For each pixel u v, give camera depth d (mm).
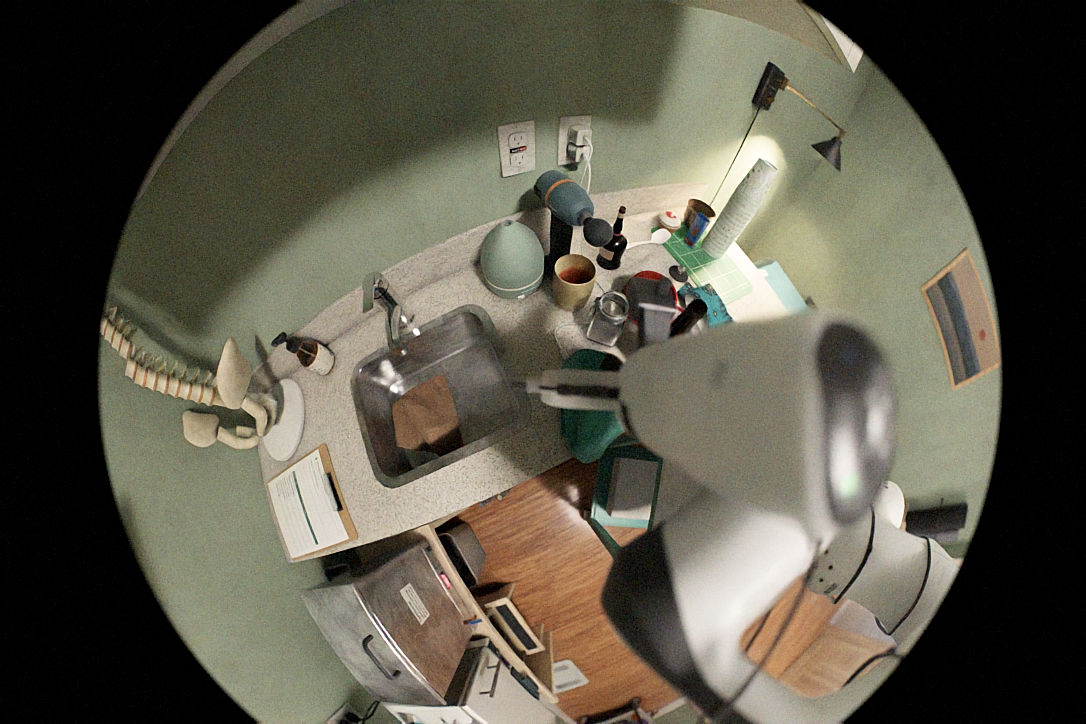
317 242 301
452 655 359
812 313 55
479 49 148
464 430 590
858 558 78
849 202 505
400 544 650
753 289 592
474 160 344
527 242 427
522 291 508
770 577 68
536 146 364
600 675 853
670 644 67
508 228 401
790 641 724
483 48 148
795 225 954
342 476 420
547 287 559
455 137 285
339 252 352
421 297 548
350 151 208
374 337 517
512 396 614
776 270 970
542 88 248
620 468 976
